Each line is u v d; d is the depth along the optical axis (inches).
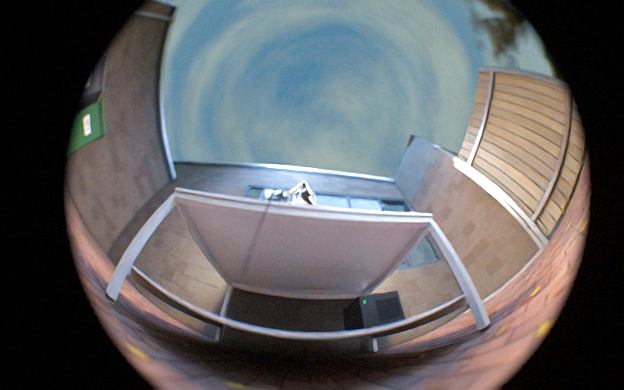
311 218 26.02
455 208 79.76
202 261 56.08
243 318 40.73
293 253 34.91
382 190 151.51
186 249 57.48
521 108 18.31
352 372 13.68
